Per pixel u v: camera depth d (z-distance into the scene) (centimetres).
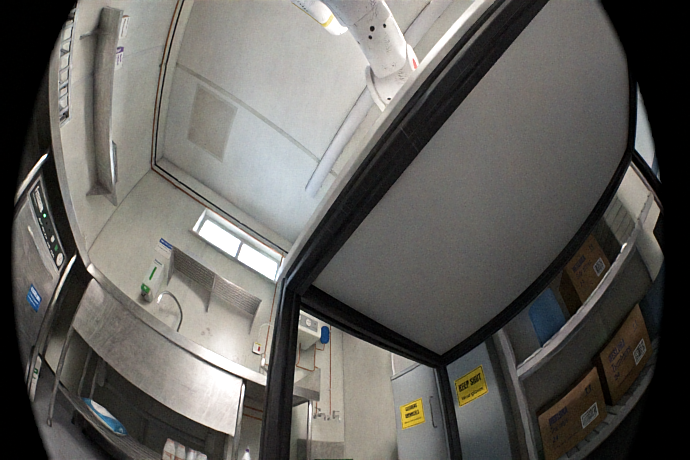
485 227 34.7
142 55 67.4
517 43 13.3
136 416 70.2
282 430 24.6
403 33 127.7
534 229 34.4
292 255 38.8
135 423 67.0
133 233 122.0
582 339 43.3
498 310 56.7
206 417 75.1
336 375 219.1
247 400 143.5
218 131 177.1
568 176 23.6
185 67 125.5
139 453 45.3
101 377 49.5
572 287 44.5
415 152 23.0
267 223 256.2
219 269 183.7
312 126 185.9
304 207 244.0
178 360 78.2
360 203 28.7
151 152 145.5
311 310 43.3
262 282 214.7
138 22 42.9
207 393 82.0
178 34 96.4
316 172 208.3
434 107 20.0
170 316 127.0
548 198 28.5
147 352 66.0
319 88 163.3
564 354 52.5
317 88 163.2
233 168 206.1
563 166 22.7
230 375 96.2
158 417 84.1
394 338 57.6
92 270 49.0
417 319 54.6
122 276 101.2
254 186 222.8
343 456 167.6
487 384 66.9
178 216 170.3
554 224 32.8
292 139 192.7
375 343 53.6
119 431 40.6
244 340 169.2
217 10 100.7
